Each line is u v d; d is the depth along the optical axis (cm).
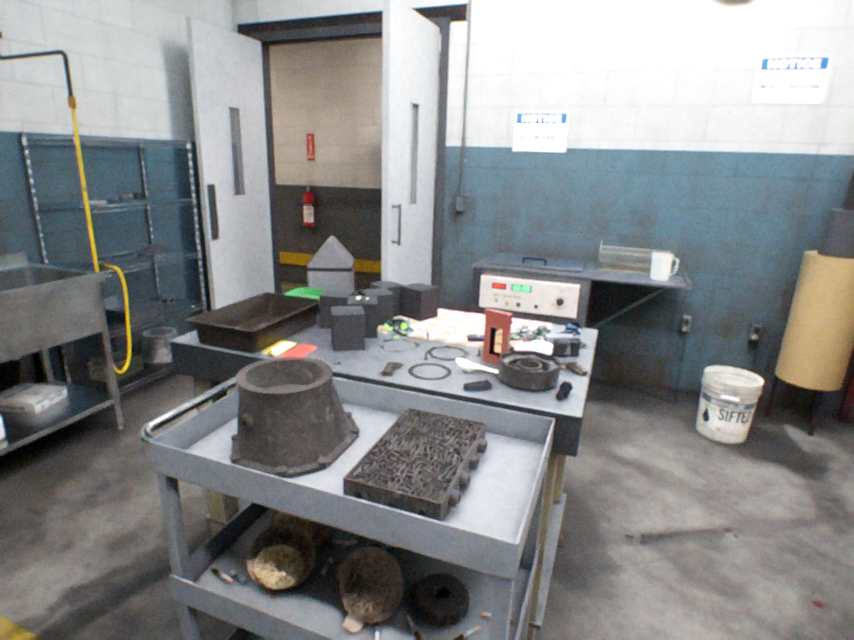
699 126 310.9
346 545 137.5
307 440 110.5
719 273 328.6
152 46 341.9
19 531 206.9
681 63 305.5
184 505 226.8
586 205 347.1
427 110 349.6
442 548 86.4
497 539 81.9
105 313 286.9
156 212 363.9
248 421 109.1
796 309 293.9
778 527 221.1
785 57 286.0
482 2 336.2
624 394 351.1
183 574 117.5
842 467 267.7
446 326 188.7
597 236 349.9
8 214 273.6
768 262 316.8
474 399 132.5
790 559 202.4
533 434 124.3
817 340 285.1
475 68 349.1
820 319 282.2
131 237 347.6
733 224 318.3
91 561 193.0
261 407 109.3
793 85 288.1
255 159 412.0
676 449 282.8
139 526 212.7
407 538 88.6
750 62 292.9
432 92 353.0
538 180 354.0
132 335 358.8
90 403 274.8
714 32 295.3
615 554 204.2
